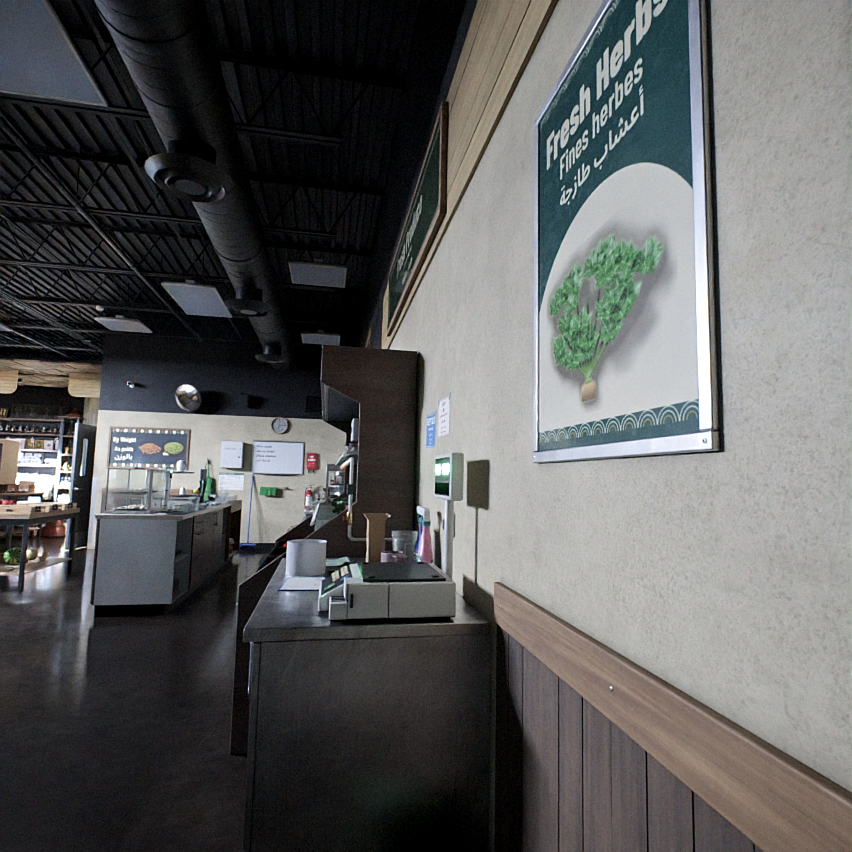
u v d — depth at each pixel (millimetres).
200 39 2465
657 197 765
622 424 832
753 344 589
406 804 1367
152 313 9543
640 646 773
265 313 5586
